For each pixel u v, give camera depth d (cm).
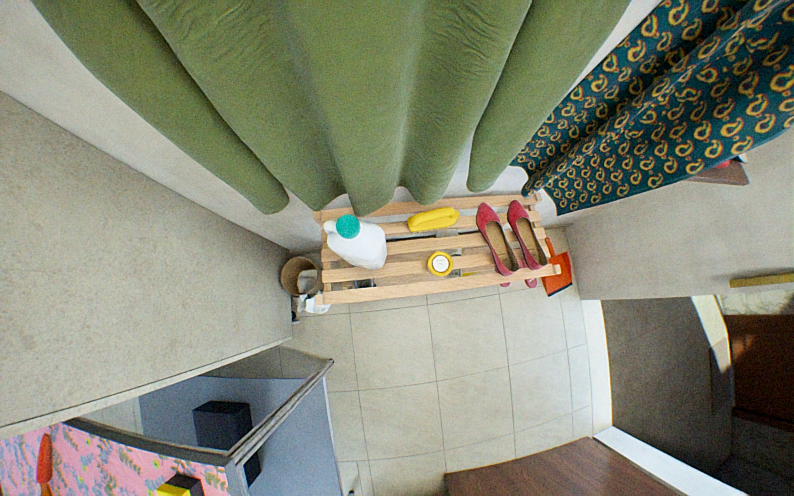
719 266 48.4
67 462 20.7
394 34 16.9
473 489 84.2
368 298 61.8
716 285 49.5
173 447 29.1
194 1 10.4
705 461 92.9
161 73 14.9
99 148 24.2
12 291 11.3
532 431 106.2
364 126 27.5
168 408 79.5
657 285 74.7
